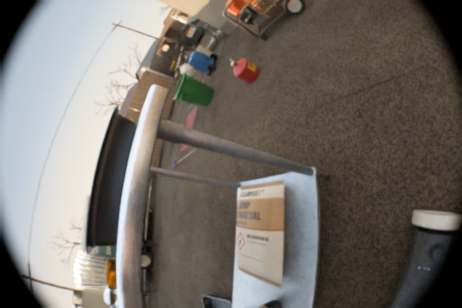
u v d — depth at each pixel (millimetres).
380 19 549
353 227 591
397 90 509
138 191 228
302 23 1162
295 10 1176
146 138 258
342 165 729
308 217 633
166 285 2631
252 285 753
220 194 1676
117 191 268
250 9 1332
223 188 1654
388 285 340
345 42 786
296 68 1154
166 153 5034
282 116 1191
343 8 785
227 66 2414
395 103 519
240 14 1408
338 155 761
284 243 674
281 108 1218
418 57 390
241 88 1842
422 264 197
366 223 544
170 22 5591
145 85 5879
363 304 383
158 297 3073
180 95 2368
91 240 207
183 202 2604
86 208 3505
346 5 760
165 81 6478
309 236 599
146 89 5869
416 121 424
